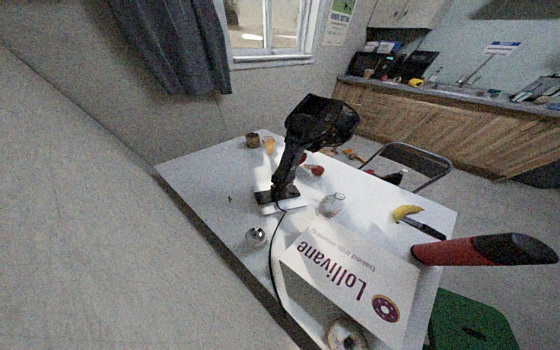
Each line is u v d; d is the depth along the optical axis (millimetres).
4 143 151
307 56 1416
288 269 438
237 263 629
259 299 431
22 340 65
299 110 377
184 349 121
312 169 709
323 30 1371
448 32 1564
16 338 64
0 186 112
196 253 331
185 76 855
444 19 1529
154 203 394
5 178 121
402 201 642
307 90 1803
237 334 198
